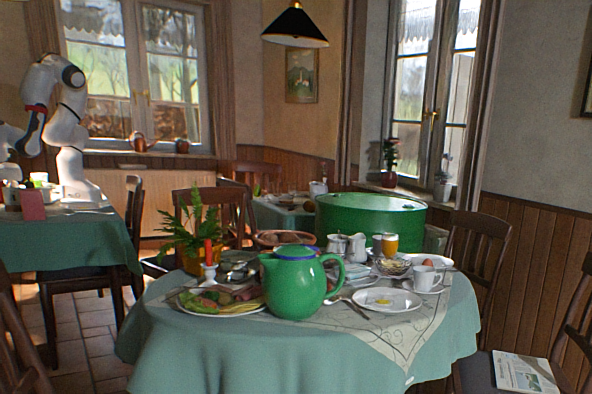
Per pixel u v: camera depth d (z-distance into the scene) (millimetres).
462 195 2581
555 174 2206
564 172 2166
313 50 3802
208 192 2352
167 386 1203
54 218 2151
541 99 2209
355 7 3128
